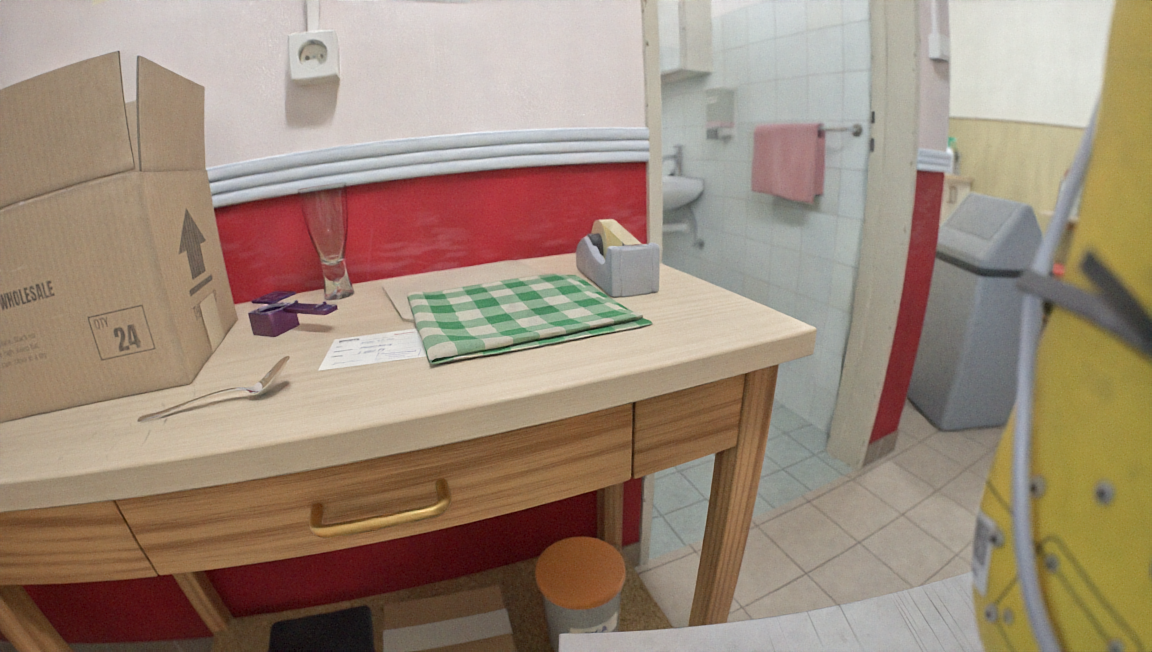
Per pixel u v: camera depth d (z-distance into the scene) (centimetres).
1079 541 5.6
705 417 43.8
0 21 32.6
